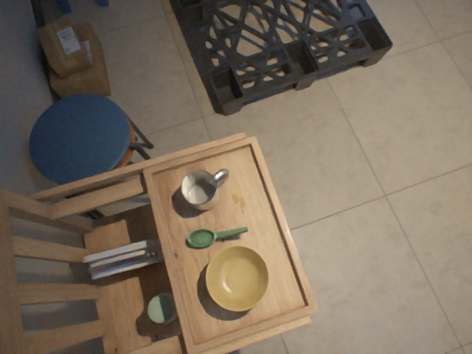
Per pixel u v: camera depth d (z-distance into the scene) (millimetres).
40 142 1047
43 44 1453
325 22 1785
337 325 1345
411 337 1330
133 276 904
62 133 1056
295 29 1773
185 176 701
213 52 1590
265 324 664
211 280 671
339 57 1552
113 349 852
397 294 1378
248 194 762
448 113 1622
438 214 1475
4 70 1195
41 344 623
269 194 745
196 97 1655
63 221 805
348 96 1652
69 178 1011
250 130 1601
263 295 643
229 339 657
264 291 650
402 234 1450
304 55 1622
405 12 1802
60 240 1180
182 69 1703
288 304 692
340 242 1442
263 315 686
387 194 1504
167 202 757
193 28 1605
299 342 1327
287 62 1546
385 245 1437
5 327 537
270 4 1823
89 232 940
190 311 689
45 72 1588
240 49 1737
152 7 1821
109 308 881
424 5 1815
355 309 1362
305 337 1332
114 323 870
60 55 1435
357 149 1569
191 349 652
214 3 1648
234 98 1642
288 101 1646
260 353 1317
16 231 946
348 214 1478
